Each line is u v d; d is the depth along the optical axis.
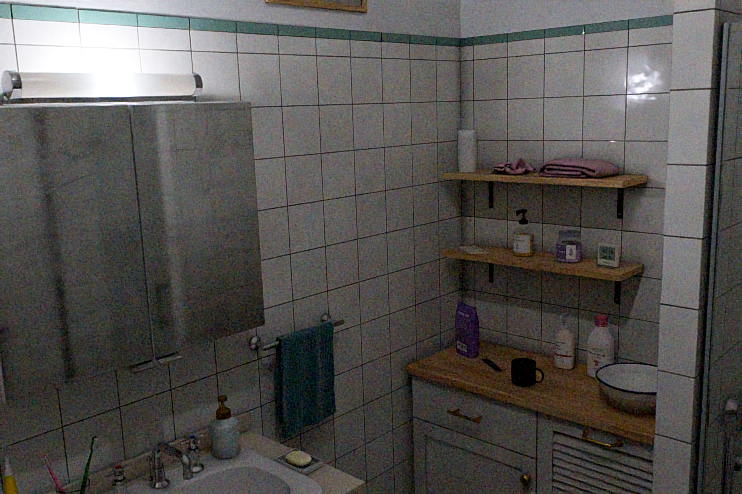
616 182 2.241
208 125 1.804
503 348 2.830
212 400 2.093
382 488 2.713
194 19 1.915
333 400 2.354
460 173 2.657
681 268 1.522
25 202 1.499
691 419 1.560
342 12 2.308
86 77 1.622
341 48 2.320
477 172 2.673
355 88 2.385
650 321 2.438
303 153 2.248
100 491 1.844
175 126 1.737
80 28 1.698
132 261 1.691
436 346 2.869
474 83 2.764
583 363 2.638
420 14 2.587
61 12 1.660
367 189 2.479
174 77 1.784
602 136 2.447
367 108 2.437
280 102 2.160
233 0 2.002
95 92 1.644
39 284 1.538
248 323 1.964
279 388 2.212
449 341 2.932
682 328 1.541
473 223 2.874
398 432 2.749
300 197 2.259
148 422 1.945
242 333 2.147
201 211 1.816
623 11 2.331
